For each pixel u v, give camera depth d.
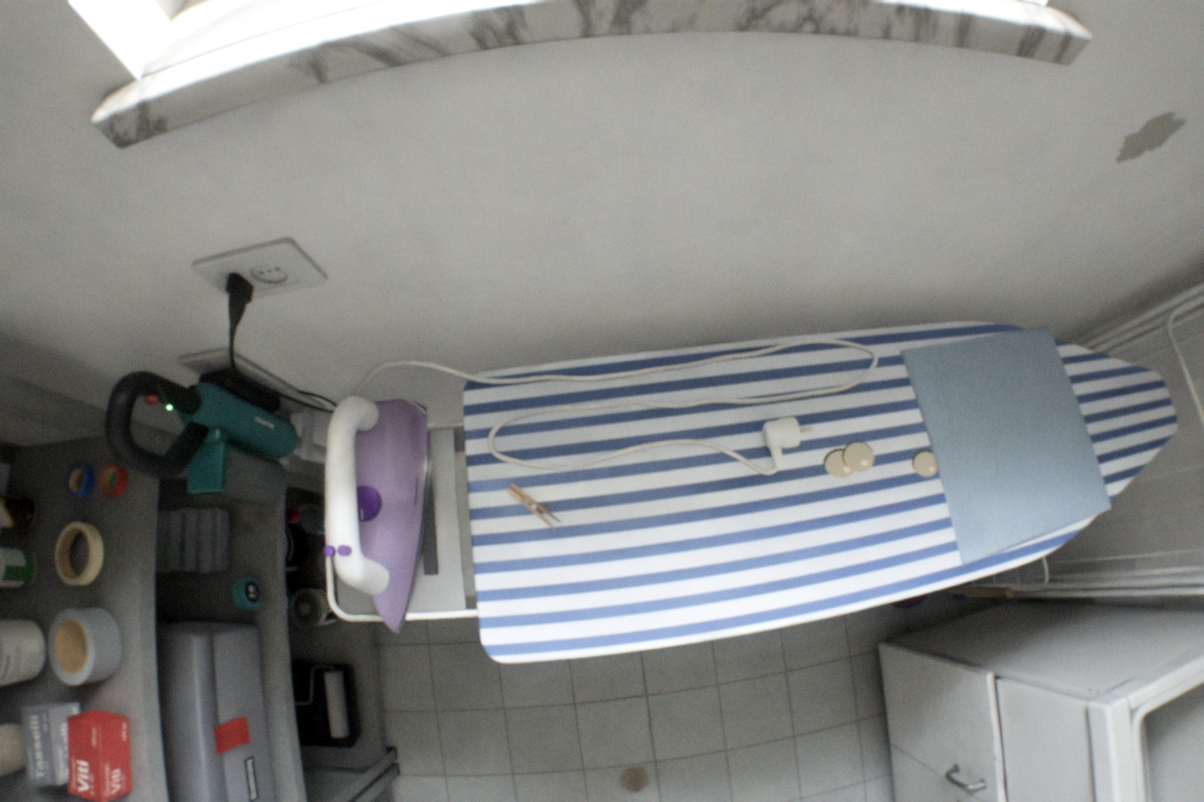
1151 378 0.625
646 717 1.268
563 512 0.584
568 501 0.588
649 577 0.561
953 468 0.590
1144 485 0.823
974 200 0.460
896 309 0.727
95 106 0.226
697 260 0.546
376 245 0.442
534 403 0.624
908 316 0.758
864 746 1.218
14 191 0.258
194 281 0.430
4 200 0.262
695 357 0.640
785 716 1.258
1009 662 0.793
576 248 0.499
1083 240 0.545
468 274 0.516
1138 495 0.839
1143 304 0.791
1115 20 0.237
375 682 1.224
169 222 0.345
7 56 0.174
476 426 0.616
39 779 0.425
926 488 0.584
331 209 0.383
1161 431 0.597
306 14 0.225
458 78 0.288
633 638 0.540
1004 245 0.554
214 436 0.552
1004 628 1.013
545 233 0.468
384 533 0.528
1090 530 0.978
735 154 0.388
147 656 0.548
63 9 0.166
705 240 0.509
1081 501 0.570
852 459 0.598
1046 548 0.554
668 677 1.302
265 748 0.792
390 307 0.555
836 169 0.411
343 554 0.448
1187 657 0.525
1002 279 0.650
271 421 0.672
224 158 0.302
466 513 1.015
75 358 0.513
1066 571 1.054
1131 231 0.521
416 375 0.760
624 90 0.316
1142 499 0.828
